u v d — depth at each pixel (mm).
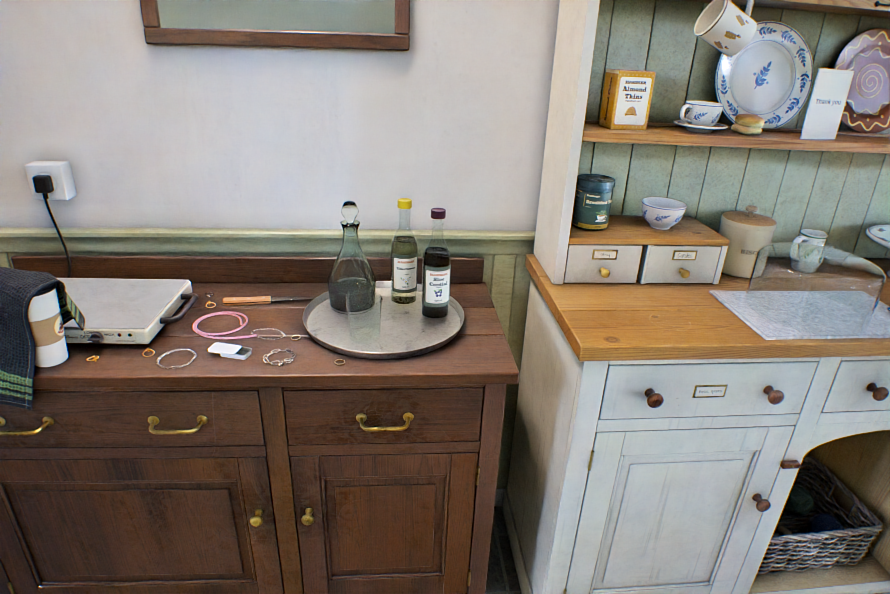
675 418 1176
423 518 1288
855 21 1302
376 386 1125
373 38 1258
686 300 1261
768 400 1141
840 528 1580
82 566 1268
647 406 1155
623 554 1341
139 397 1090
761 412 1189
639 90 1190
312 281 1461
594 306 1213
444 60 1313
